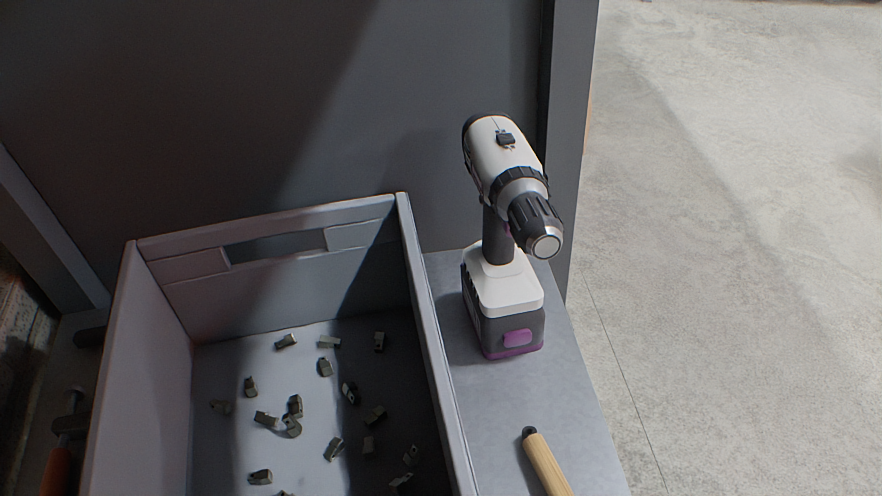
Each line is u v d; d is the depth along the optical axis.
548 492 0.598
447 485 0.606
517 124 0.713
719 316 1.035
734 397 0.943
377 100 0.646
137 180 0.650
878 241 1.193
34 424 0.635
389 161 0.719
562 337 0.731
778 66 1.627
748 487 0.859
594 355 0.971
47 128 0.574
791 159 1.339
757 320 1.036
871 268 1.142
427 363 0.559
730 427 0.912
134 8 0.507
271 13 0.540
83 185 0.636
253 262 0.619
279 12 0.541
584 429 0.663
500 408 0.673
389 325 0.714
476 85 0.658
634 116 1.391
